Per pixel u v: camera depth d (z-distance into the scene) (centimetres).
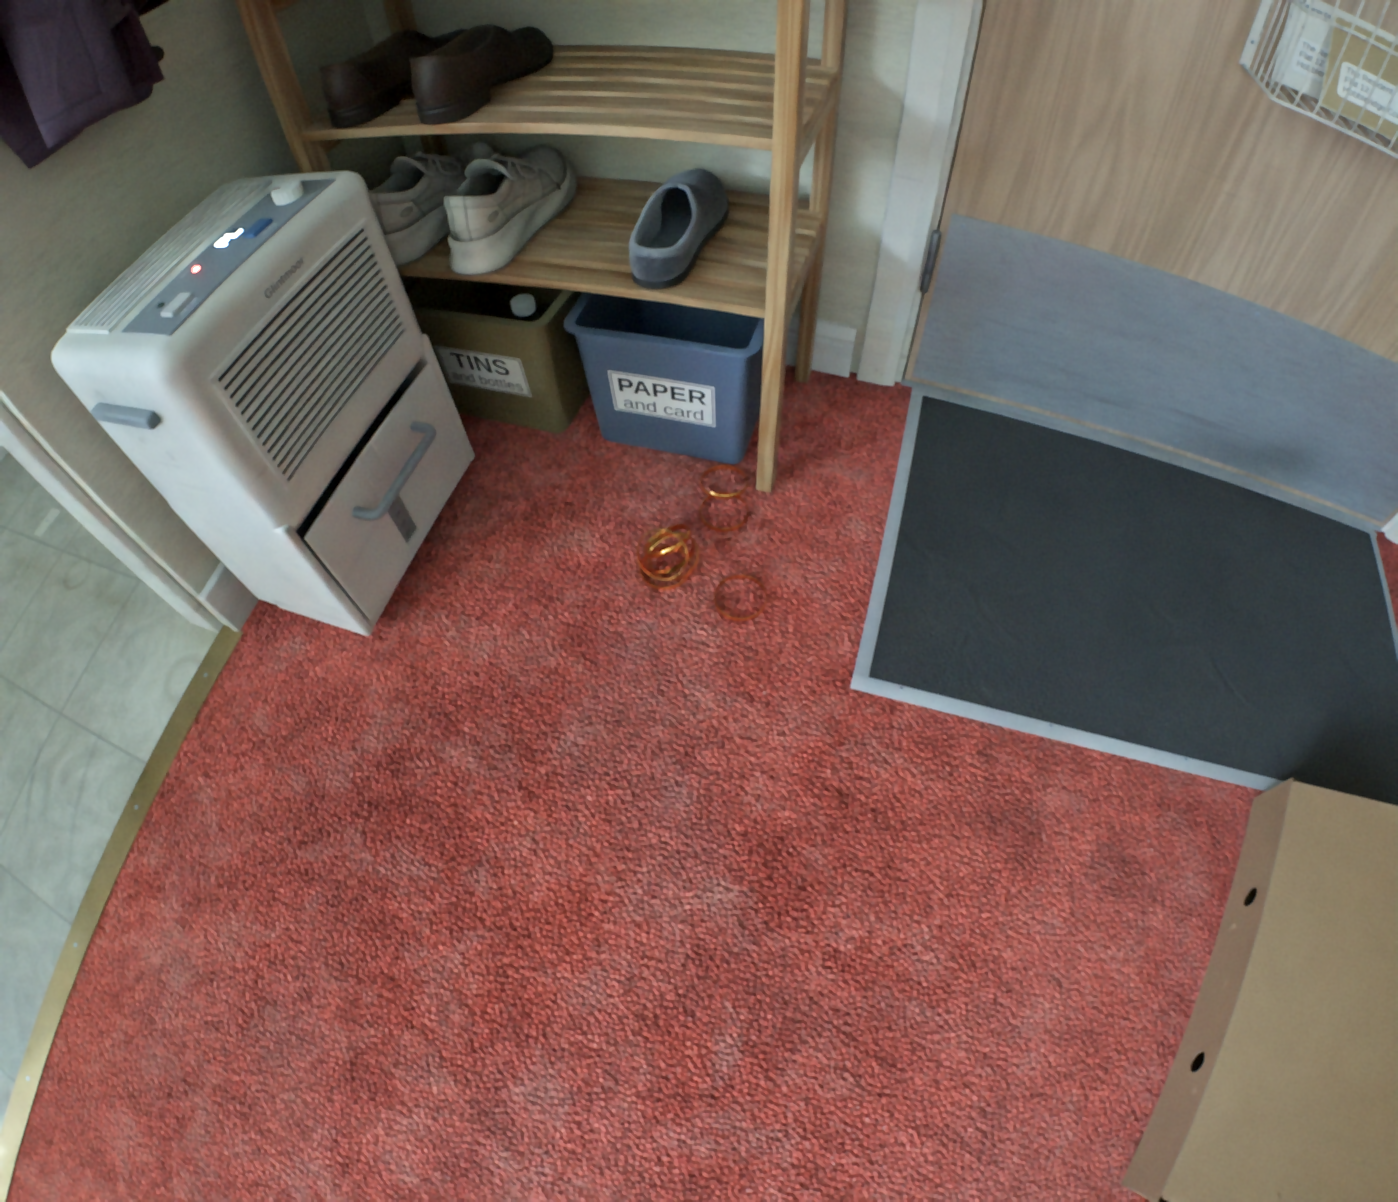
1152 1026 64.5
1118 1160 57.7
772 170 59.0
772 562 94.9
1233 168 63.4
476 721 84.8
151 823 77.8
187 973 68.8
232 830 77.8
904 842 76.6
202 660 89.2
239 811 79.0
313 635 91.2
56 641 91.6
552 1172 60.2
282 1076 63.8
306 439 66.4
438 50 60.5
